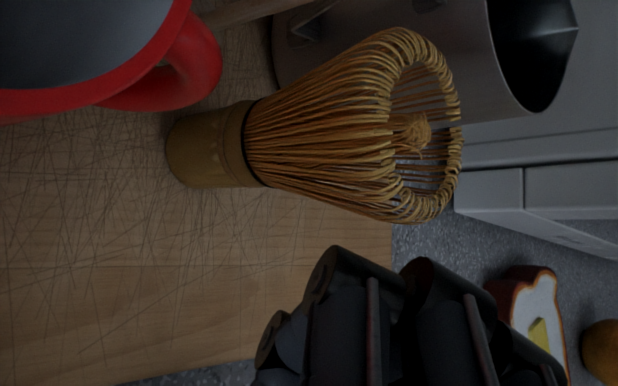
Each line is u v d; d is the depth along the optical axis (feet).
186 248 0.739
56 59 0.430
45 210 0.610
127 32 0.378
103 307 0.652
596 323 2.111
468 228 1.528
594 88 1.212
